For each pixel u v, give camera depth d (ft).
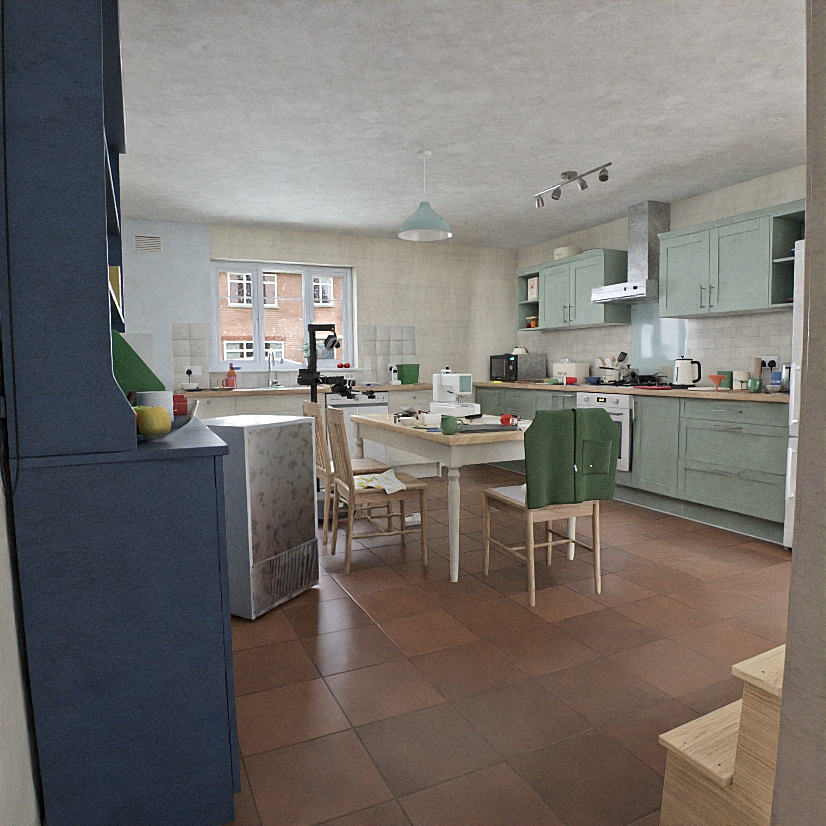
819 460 2.547
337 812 4.676
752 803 3.718
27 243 3.724
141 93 8.819
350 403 17.533
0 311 3.690
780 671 3.666
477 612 8.584
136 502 4.121
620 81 8.671
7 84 3.601
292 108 9.535
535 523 13.359
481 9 6.855
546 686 6.546
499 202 15.402
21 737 3.761
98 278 3.918
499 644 7.577
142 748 4.246
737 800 3.818
